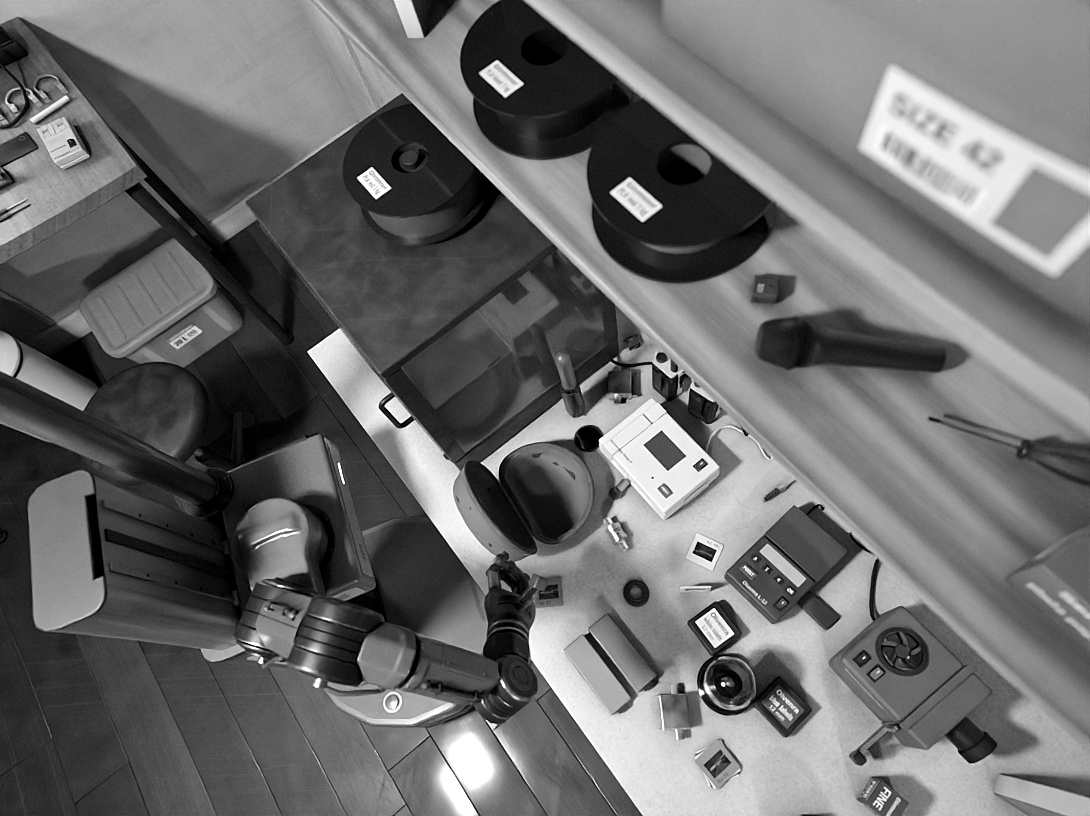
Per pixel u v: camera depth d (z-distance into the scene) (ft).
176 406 6.005
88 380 8.290
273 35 7.694
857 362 2.187
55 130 5.849
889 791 3.448
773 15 1.228
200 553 3.756
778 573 3.929
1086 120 0.934
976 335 1.171
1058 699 1.861
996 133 1.038
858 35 1.117
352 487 7.499
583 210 2.654
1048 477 2.054
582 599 4.182
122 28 6.892
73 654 7.287
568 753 6.230
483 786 6.238
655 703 3.916
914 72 1.079
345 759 6.500
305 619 2.744
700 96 1.421
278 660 3.189
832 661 3.724
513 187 2.745
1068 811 3.048
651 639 4.041
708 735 3.819
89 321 7.811
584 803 6.070
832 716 3.766
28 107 6.101
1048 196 1.039
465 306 3.281
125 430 5.991
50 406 3.014
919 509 2.071
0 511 8.040
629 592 4.136
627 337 4.728
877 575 3.988
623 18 1.531
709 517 4.247
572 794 6.109
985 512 2.042
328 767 6.498
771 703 3.759
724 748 3.762
